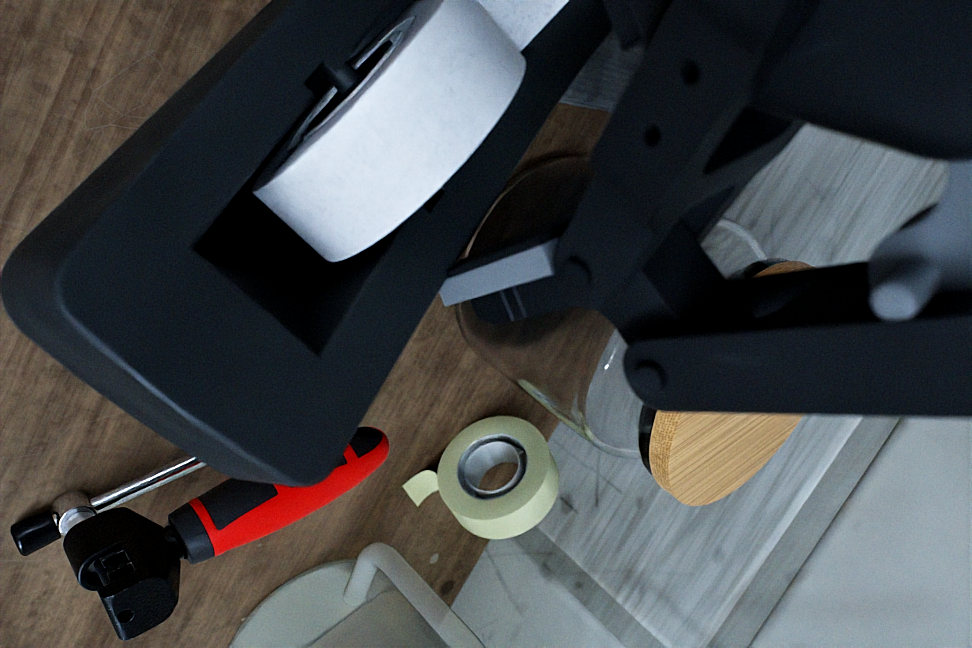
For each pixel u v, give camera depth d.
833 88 0.082
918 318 0.085
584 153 0.345
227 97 0.127
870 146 0.360
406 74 0.125
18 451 0.251
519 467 0.360
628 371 0.123
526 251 0.130
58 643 0.296
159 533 0.248
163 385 0.112
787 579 0.346
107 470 0.274
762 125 0.111
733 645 0.355
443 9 0.128
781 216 0.381
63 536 0.276
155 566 0.233
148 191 0.117
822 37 0.081
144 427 0.275
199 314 0.118
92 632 0.303
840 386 0.095
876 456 0.333
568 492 0.427
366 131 0.126
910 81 0.076
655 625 0.380
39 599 0.282
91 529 0.248
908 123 0.078
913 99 0.077
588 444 0.425
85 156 0.222
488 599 0.444
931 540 0.312
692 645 0.366
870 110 0.080
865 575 0.325
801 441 0.353
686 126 0.090
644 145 0.096
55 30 0.203
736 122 0.110
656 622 0.380
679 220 0.126
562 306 0.136
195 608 0.331
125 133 0.226
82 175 0.224
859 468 0.337
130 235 0.114
